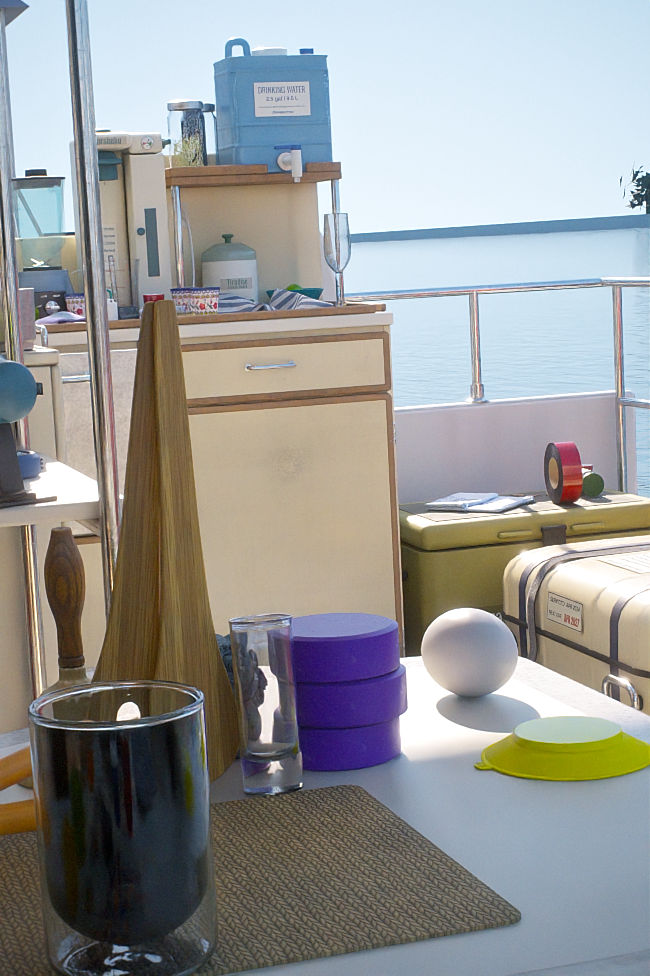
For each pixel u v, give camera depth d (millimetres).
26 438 2613
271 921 903
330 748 1159
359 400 3983
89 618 3849
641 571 3658
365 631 1158
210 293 3901
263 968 850
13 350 2594
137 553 1136
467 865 976
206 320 3864
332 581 4010
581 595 3651
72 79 1984
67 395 3761
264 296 4382
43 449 2661
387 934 878
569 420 4718
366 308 3973
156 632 1144
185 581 1130
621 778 1117
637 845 994
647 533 4282
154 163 4096
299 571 3984
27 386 2054
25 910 935
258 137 4165
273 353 3913
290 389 3933
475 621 1312
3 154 2560
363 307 3970
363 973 839
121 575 1134
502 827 1036
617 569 3705
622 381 4695
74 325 3779
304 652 1148
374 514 4024
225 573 3932
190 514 1129
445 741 1220
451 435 4620
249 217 4350
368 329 3992
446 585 4138
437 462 4616
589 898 919
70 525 2686
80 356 3761
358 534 4017
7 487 2070
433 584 4137
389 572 4050
